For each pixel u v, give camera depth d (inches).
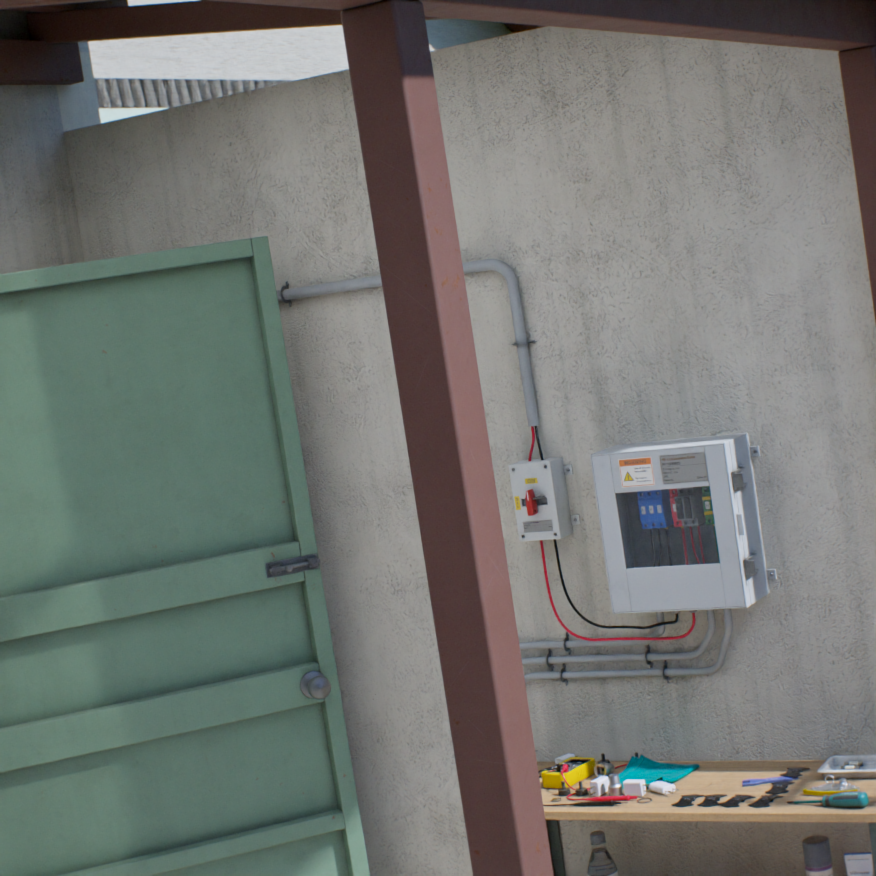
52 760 162.86
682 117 154.59
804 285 151.69
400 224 83.38
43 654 163.72
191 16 172.94
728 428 156.69
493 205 164.17
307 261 174.26
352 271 172.07
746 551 153.31
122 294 165.13
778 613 156.92
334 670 171.17
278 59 279.17
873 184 143.93
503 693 84.97
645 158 156.70
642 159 156.84
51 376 163.27
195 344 167.43
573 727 167.95
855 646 154.05
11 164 179.01
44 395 163.12
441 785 175.64
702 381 157.19
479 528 84.39
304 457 177.62
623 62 156.36
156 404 166.42
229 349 168.47
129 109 248.48
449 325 83.67
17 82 178.75
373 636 176.84
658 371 158.98
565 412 163.77
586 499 164.02
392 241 83.71
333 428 175.58
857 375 150.65
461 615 84.83
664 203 156.48
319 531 178.04
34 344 162.70
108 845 166.09
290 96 172.52
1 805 162.85
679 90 154.36
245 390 169.07
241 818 170.08
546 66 159.79
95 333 164.44
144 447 166.18
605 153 158.37
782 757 158.62
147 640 166.76
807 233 150.92
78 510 164.39
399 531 173.75
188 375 167.30
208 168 178.08
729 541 152.34
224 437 168.56
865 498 151.82
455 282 84.46
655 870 166.06
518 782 85.45
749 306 154.22
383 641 176.39
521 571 168.18
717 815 146.90
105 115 244.18
